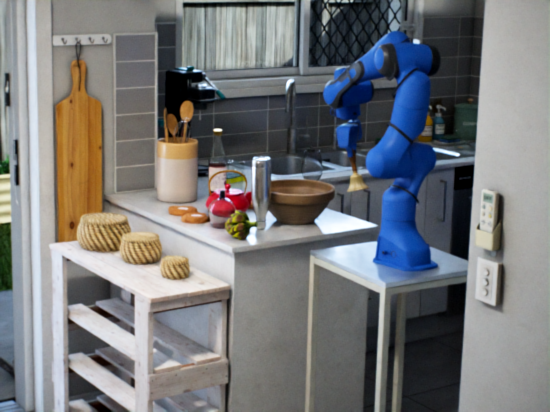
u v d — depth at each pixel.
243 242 3.968
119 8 4.524
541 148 2.887
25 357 4.674
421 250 3.771
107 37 4.509
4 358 5.315
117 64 4.558
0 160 8.756
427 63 3.732
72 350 4.704
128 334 4.183
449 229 5.602
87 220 4.328
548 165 2.874
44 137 4.439
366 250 3.979
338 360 4.292
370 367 5.320
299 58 5.737
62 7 4.389
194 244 4.142
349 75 3.956
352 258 3.875
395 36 3.804
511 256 3.011
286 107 5.369
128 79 4.598
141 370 3.881
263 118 5.590
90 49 4.489
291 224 4.230
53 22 4.381
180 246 4.227
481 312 3.124
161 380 3.865
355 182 4.237
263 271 4.013
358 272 3.724
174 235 4.255
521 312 3.002
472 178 5.618
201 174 5.029
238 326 3.999
